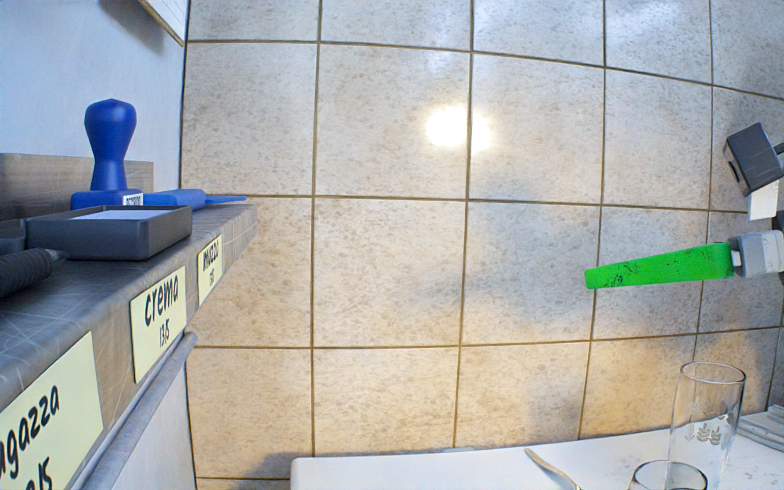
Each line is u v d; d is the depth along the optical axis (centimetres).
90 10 35.7
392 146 74.6
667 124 80.7
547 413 83.1
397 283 76.9
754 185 39.0
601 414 84.7
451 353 79.4
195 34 68.7
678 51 79.6
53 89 31.2
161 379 55.1
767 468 62.9
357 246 75.5
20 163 25.3
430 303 78.0
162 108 60.1
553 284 80.6
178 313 19.4
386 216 75.6
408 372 78.7
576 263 80.8
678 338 85.5
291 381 76.3
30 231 17.1
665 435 75.8
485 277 78.8
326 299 75.7
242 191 72.2
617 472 65.9
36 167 27.2
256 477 77.1
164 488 58.5
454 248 77.6
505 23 74.9
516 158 77.5
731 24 80.7
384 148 74.5
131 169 45.6
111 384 12.0
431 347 79.0
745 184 40.1
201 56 69.2
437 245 77.2
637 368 84.8
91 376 10.6
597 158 79.4
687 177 82.3
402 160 75.1
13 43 25.2
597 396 84.2
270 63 70.8
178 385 70.0
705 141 82.1
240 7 69.2
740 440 72.0
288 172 72.9
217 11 68.7
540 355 81.7
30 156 26.4
